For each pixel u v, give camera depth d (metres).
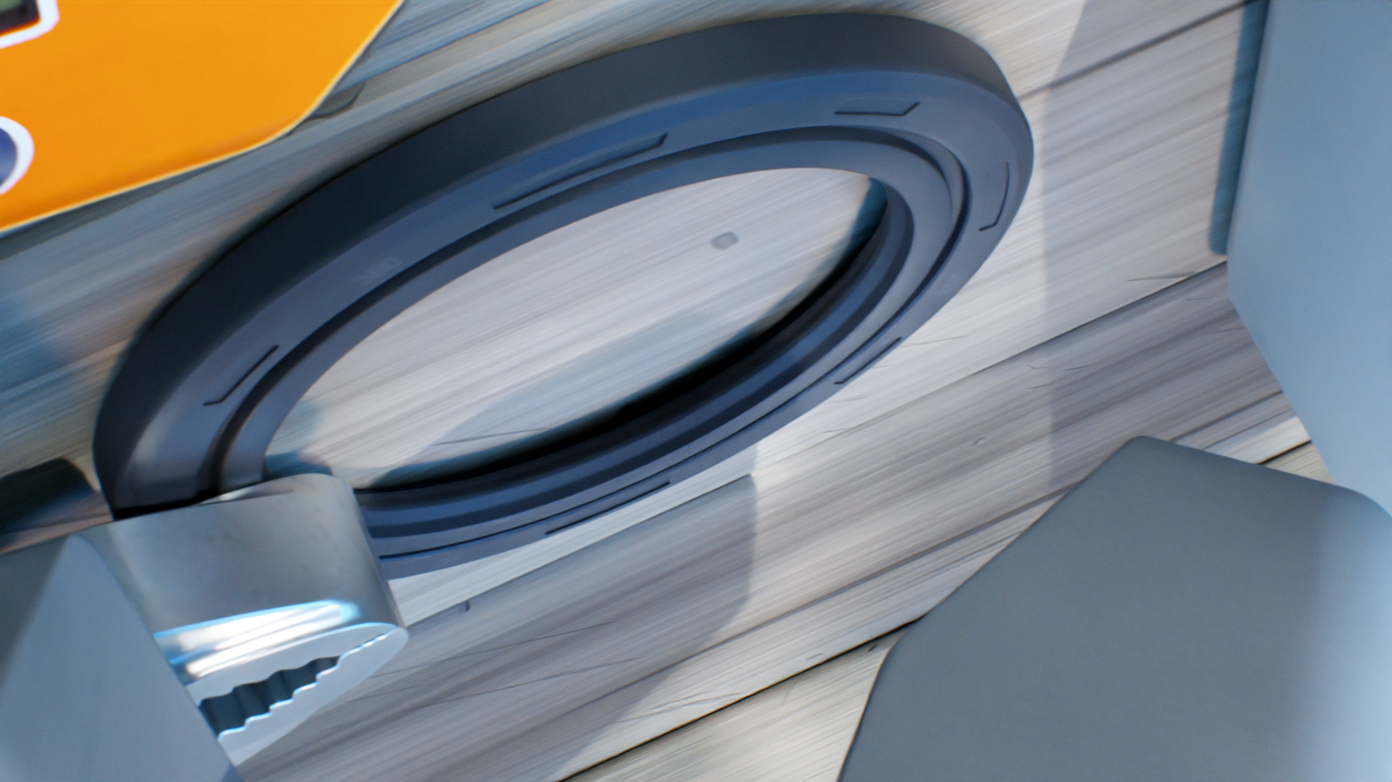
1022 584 0.133
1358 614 0.128
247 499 0.208
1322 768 0.117
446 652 0.304
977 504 0.349
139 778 0.169
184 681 0.205
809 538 0.328
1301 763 0.117
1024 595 0.133
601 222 0.212
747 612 0.348
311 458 0.232
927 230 0.226
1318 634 0.126
